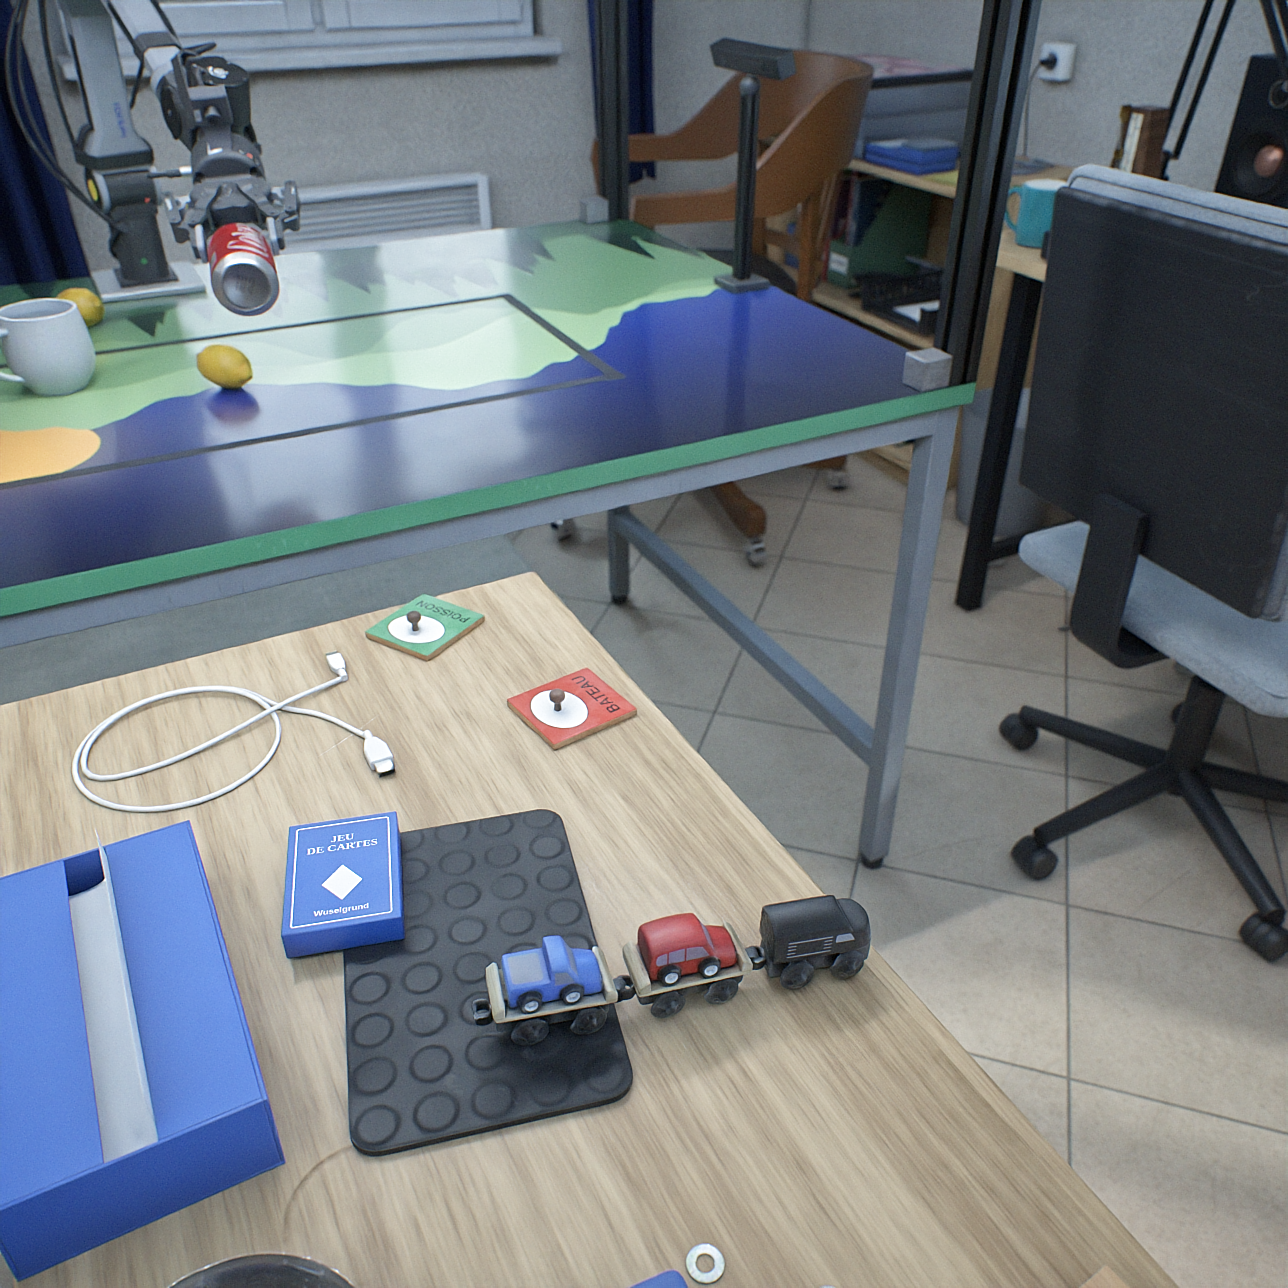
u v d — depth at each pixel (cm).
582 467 112.4
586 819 74.6
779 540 263.4
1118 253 129.8
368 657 90.7
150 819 74.8
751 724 204.7
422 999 61.9
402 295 160.6
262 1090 52.1
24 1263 49.7
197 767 79.2
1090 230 132.5
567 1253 50.8
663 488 119.5
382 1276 50.0
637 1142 55.2
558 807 75.6
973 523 227.5
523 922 66.5
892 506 278.0
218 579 101.7
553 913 67.1
